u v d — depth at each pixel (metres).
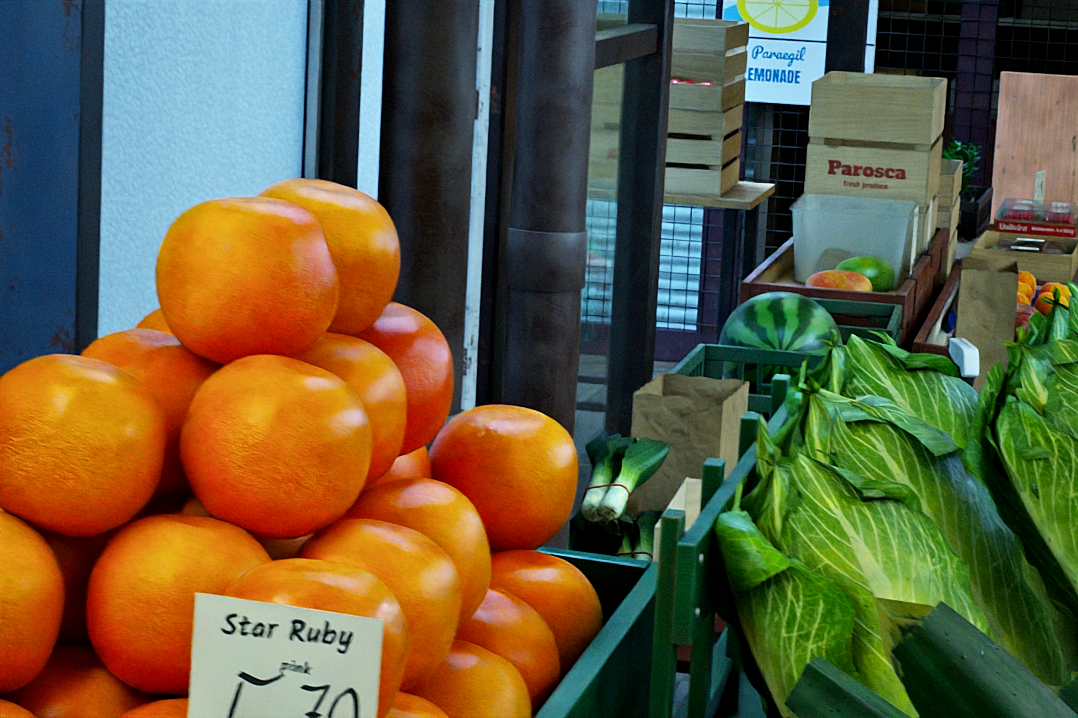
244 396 1.411
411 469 1.700
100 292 2.036
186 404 1.480
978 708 1.308
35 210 1.825
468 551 1.522
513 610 1.599
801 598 1.601
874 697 1.501
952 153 6.794
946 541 1.662
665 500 3.667
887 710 1.494
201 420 1.418
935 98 5.515
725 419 3.645
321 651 1.225
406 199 2.498
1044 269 6.085
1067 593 1.741
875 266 5.111
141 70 2.079
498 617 1.585
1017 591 1.765
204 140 2.235
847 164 5.554
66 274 1.889
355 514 1.525
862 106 5.528
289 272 1.454
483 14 3.061
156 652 1.377
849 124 5.540
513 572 1.685
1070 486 1.672
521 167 3.149
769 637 1.620
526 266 3.155
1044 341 1.936
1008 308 4.232
